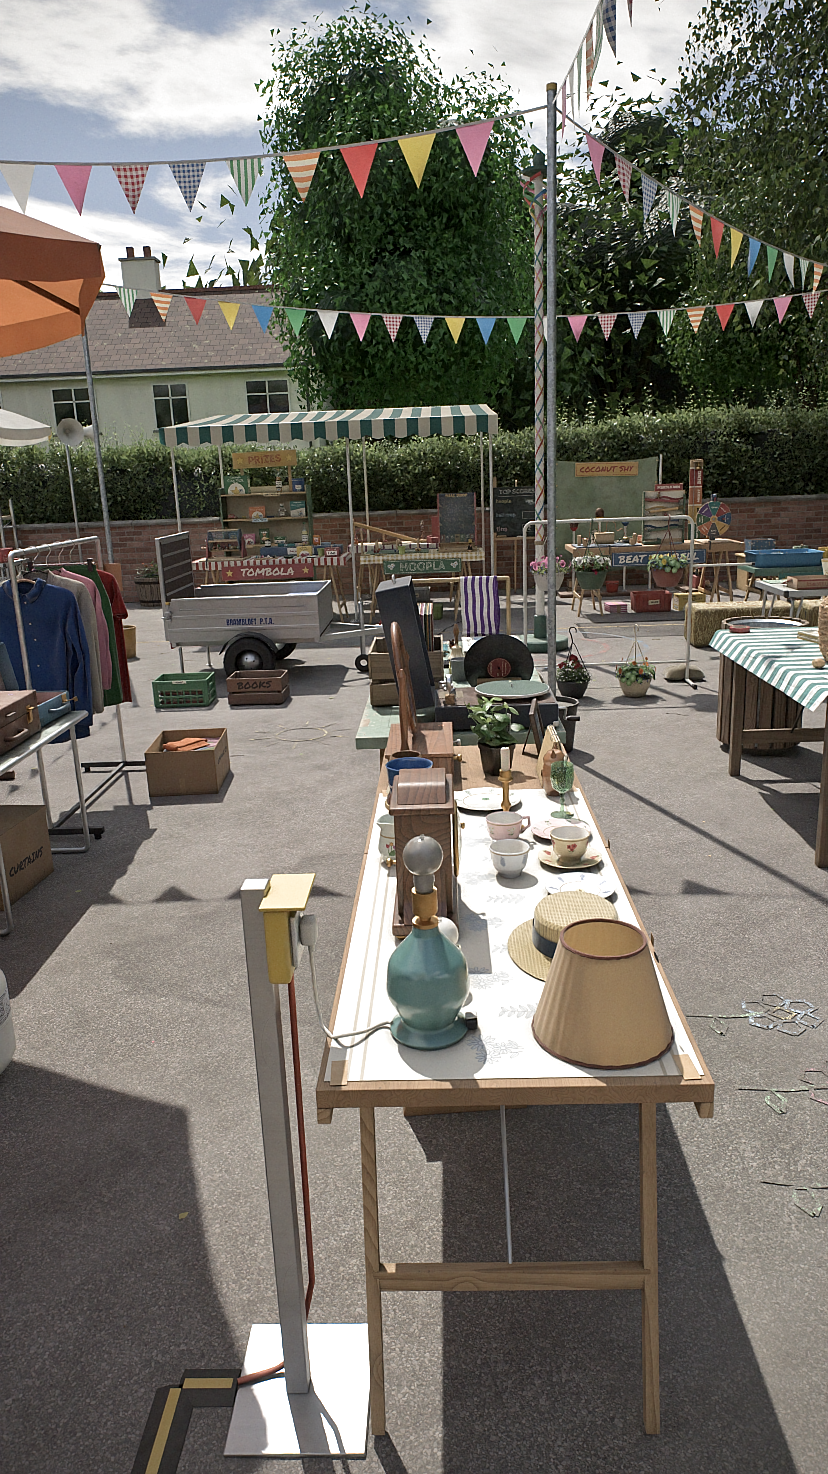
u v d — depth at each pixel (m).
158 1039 2.862
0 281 3.132
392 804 1.787
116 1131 2.462
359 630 7.979
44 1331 1.886
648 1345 1.611
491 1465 1.598
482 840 2.280
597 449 13.233
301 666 8.465
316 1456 1.621
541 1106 2.494
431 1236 2.083
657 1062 1.407
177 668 8.596
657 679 7.404
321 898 3.779
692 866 3.943
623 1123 2.417
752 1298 1.898
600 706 6.637
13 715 3.634
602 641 9.107
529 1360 1.784
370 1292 1.619
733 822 4.407
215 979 3.195
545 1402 1.703
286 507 12.283
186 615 7.653
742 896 3.653
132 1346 1.845
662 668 7.796
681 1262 1.990
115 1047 2.830
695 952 3.249
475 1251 2.038
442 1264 1.625
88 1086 2.651
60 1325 1.898
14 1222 2.169
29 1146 2.418
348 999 1.609
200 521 13.257
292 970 1.481
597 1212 2.132
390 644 3.097
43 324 3.314
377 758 5.621
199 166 4.902
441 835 1.784
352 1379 1.751
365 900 1.982
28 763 5.798
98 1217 2.174
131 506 13.593
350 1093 1.375
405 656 2.883
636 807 4.649
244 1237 2.100
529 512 12.194
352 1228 2.114
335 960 3.290
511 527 12.249
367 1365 1.778
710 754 5.447
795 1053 2.675
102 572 4.873
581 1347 1.806
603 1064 1.393
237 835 4.486
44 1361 1.821
